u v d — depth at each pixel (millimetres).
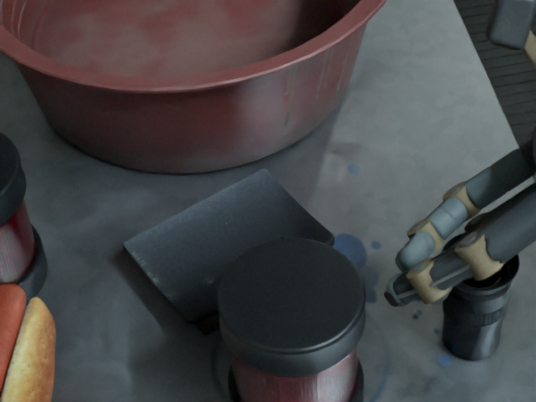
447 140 792
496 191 611
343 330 583
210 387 672
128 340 697
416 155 784
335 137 799
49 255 743
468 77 832
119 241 748
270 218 729
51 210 768
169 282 700
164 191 774
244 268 611
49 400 647
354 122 807
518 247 562
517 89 2103
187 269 706
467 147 787
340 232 744
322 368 589
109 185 780
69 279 729
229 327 588
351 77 837
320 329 583
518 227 559
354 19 722
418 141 793
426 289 579
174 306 687
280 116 755
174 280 701
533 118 2053
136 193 774
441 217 608
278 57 704
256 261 613
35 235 729
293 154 790
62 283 727
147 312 710
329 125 807
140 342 695
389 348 684
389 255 729
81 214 764
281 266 610
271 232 722
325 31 718
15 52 717
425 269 576
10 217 669
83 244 747
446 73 836
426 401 659
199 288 695
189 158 765
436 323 694
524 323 690
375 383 669
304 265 610
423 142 792
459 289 635
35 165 796
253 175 750
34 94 790
